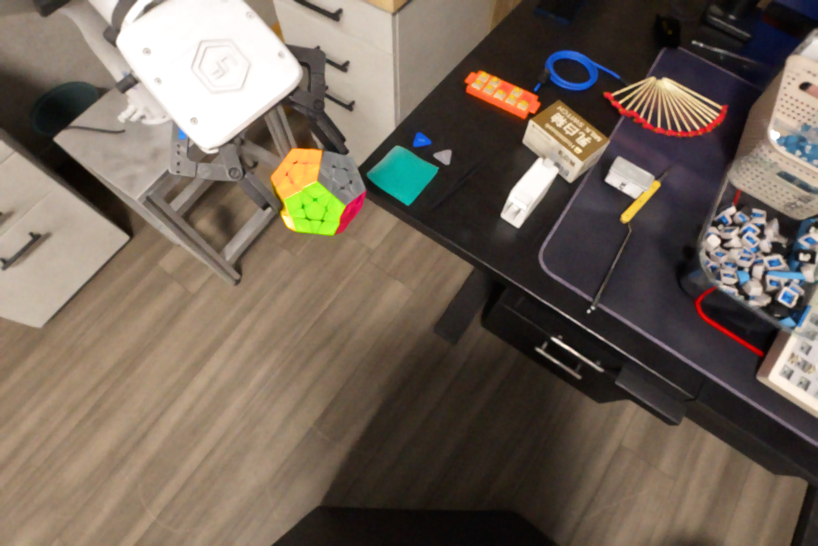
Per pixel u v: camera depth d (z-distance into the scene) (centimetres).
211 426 110.5
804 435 43.0
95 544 97.5
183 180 142.0
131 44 25.2
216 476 105.5
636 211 53.4
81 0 30.7
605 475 107.6
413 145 57.9
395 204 54.1
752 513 103.5
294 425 111.4
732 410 44.4
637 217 53.9
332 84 106.6
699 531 101.9
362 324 123.2
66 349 117.4
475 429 112.1
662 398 50.0
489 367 118.9
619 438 111.4
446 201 54.4
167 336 120.1
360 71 95.2
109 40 26.9
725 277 46.2
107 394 112.7
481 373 118.2
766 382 44.5
